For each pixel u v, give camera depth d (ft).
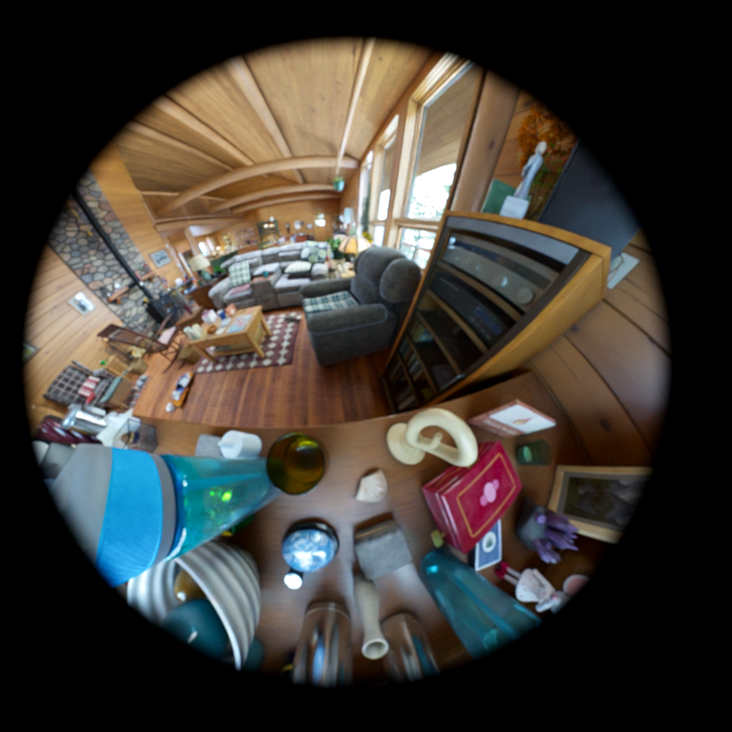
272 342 5.287
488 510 0.276
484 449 0.498
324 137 2.980
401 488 0.543
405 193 3.009
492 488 0.332
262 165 3.940
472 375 1.115
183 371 4.172
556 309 0.328
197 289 5.025
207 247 15.291
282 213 16.733
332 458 0.649
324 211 17.887
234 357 4.749
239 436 0.516
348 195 10.143
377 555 0.282
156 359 4.507
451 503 0.337
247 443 0.539
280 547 0.326
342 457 0.654
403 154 1.861
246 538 0.320
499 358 0.805
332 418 3.582
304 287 4.227
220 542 0.217
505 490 0.307
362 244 4.521
